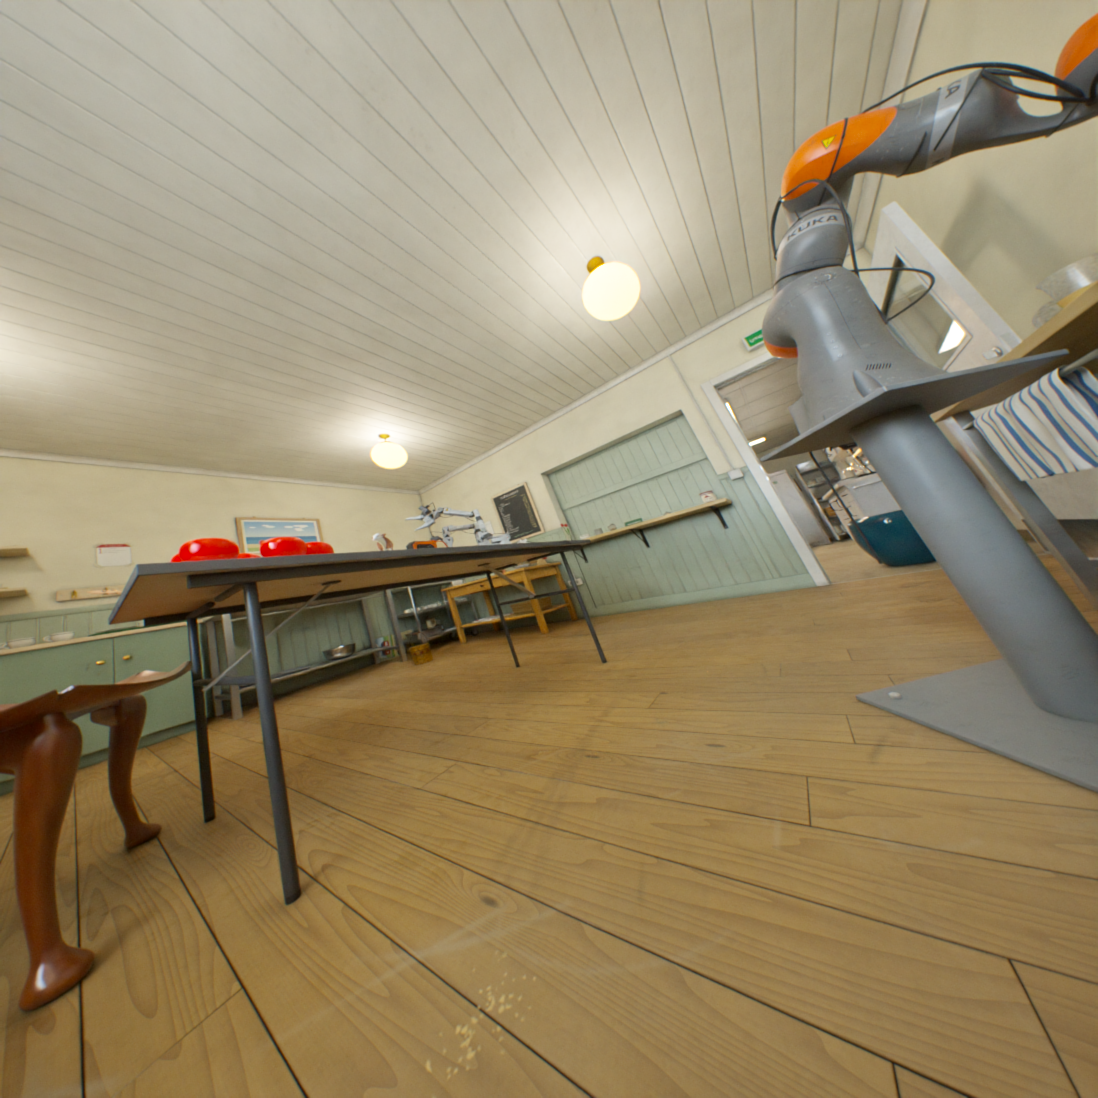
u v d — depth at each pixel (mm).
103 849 855
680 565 2728
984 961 300
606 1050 297
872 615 1352
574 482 3456
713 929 372
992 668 752
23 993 461
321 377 2228
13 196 1126
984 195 1287
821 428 674
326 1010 378
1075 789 440
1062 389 694
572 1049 303
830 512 6188
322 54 985
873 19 1163
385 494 4341
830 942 338
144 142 1074
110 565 2378
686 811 550
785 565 2326
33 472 2305
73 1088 358
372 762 1017
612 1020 316
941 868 382
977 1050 254
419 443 3396
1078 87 568
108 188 1157
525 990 355
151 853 786
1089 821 397
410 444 3376
